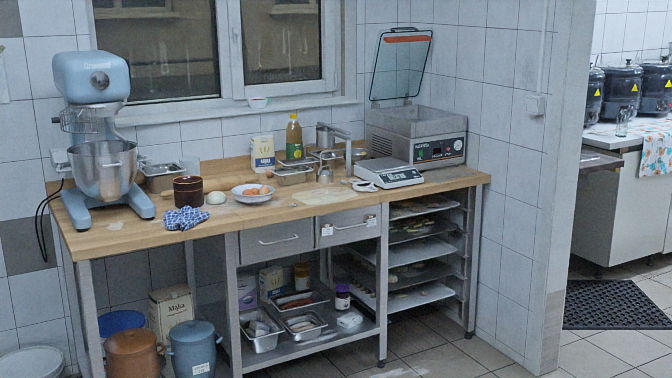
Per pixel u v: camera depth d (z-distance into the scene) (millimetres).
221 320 3118
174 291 2967
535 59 2756
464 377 3033
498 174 3063
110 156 2395
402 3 3437
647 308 3648
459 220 3375
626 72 3971
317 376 3051
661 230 4063
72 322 2937
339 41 3499
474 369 3096
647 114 4377
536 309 2963
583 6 2566
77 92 2306
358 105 3467
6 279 2832
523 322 3068
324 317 3137
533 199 2890
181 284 3050
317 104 3322
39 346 2863
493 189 3109
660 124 4057
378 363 3122
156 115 3060
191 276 3162
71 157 2418
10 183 2741
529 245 2955
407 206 3182
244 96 3296
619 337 3368
